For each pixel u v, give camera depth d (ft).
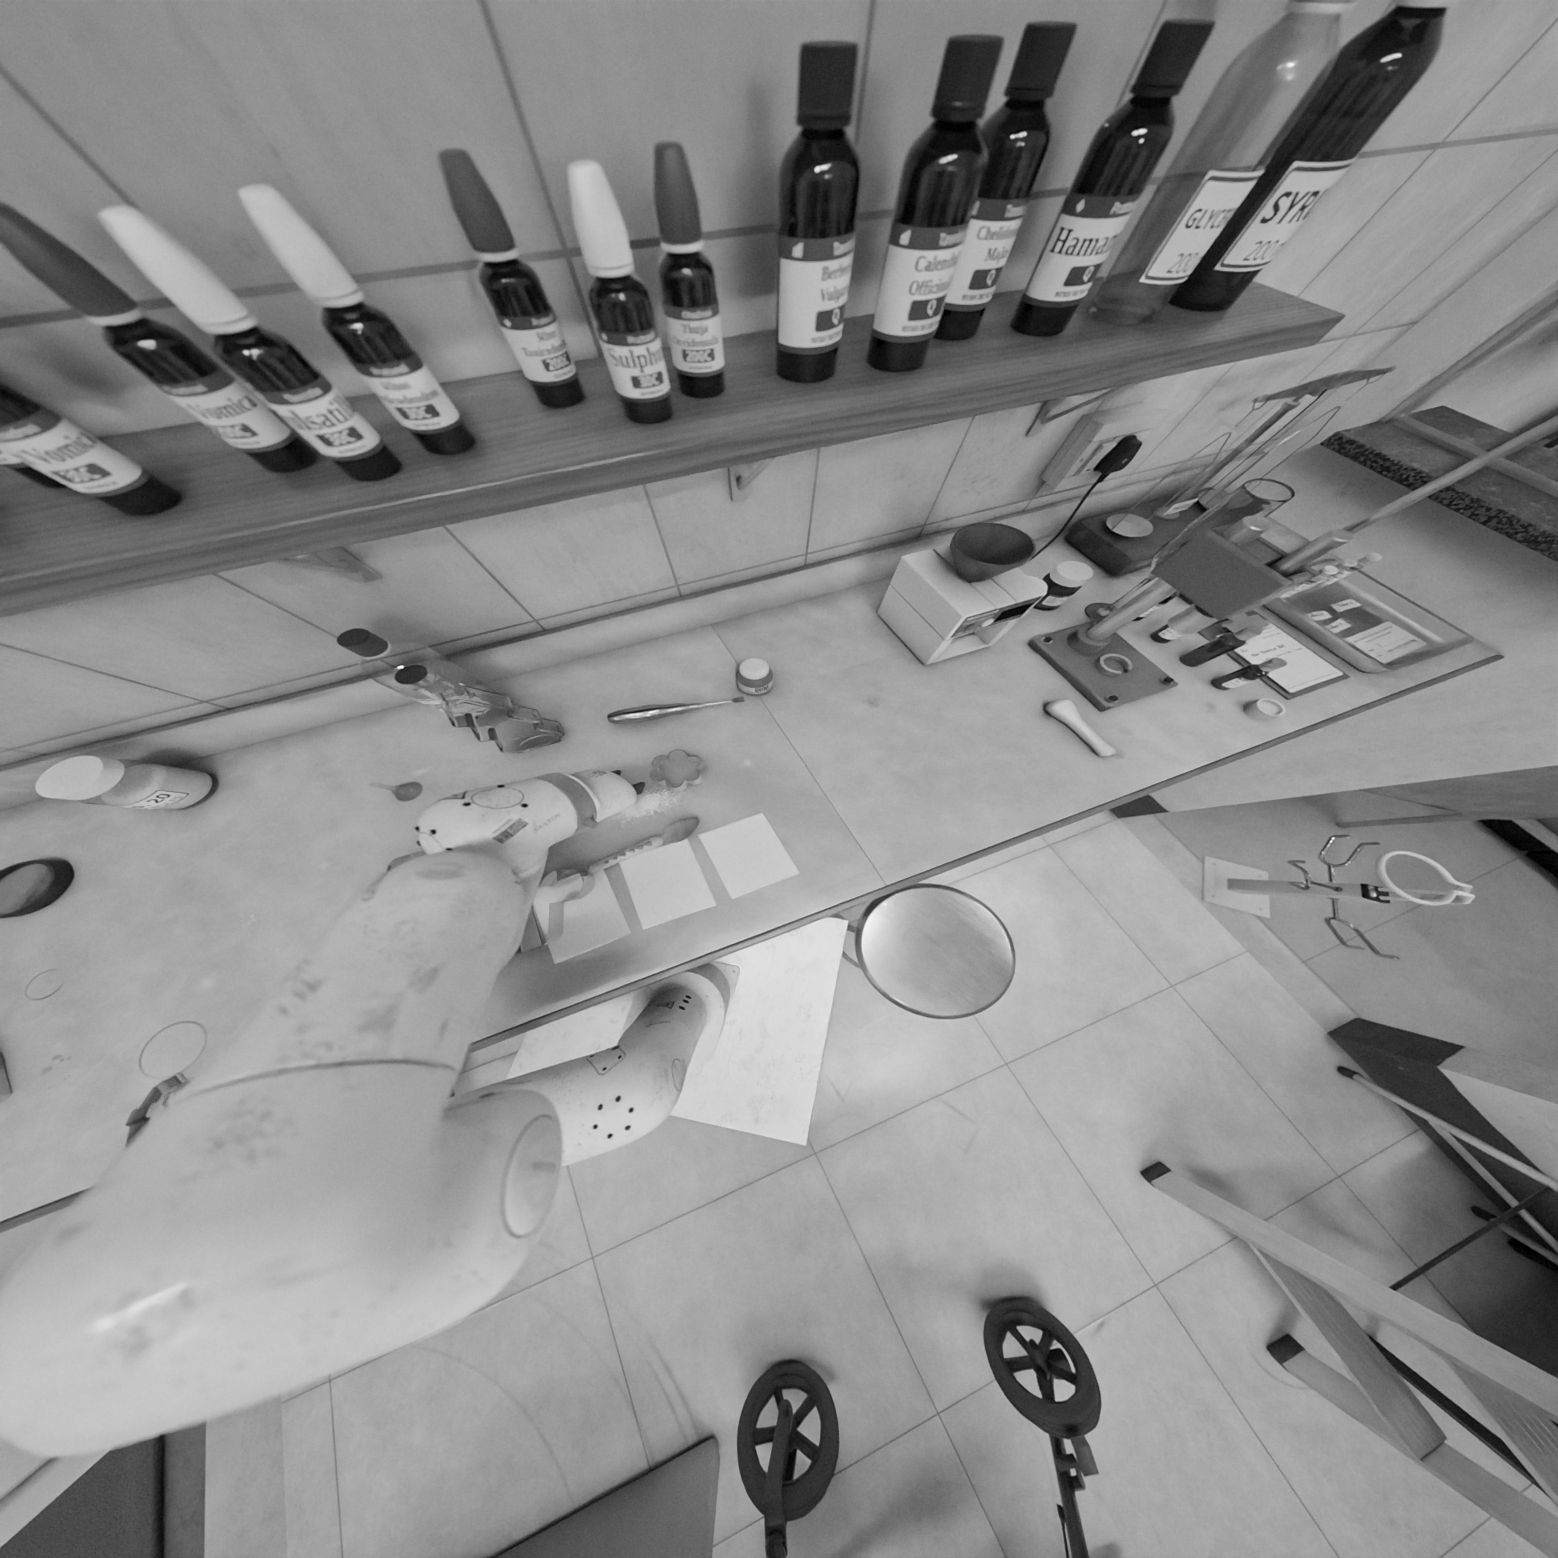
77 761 1.369
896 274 0.754
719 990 1.635
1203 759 1.677
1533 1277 2.916
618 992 1.324
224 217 0.630
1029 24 0.616
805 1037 1.754
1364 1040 3.357
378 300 0.754
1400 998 3.656
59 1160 1.148
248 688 1.477
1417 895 4.033
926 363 0.913
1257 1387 2.702
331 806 1.596
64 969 1.354
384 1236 0.370
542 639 1.697
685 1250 2.981
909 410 0.865
